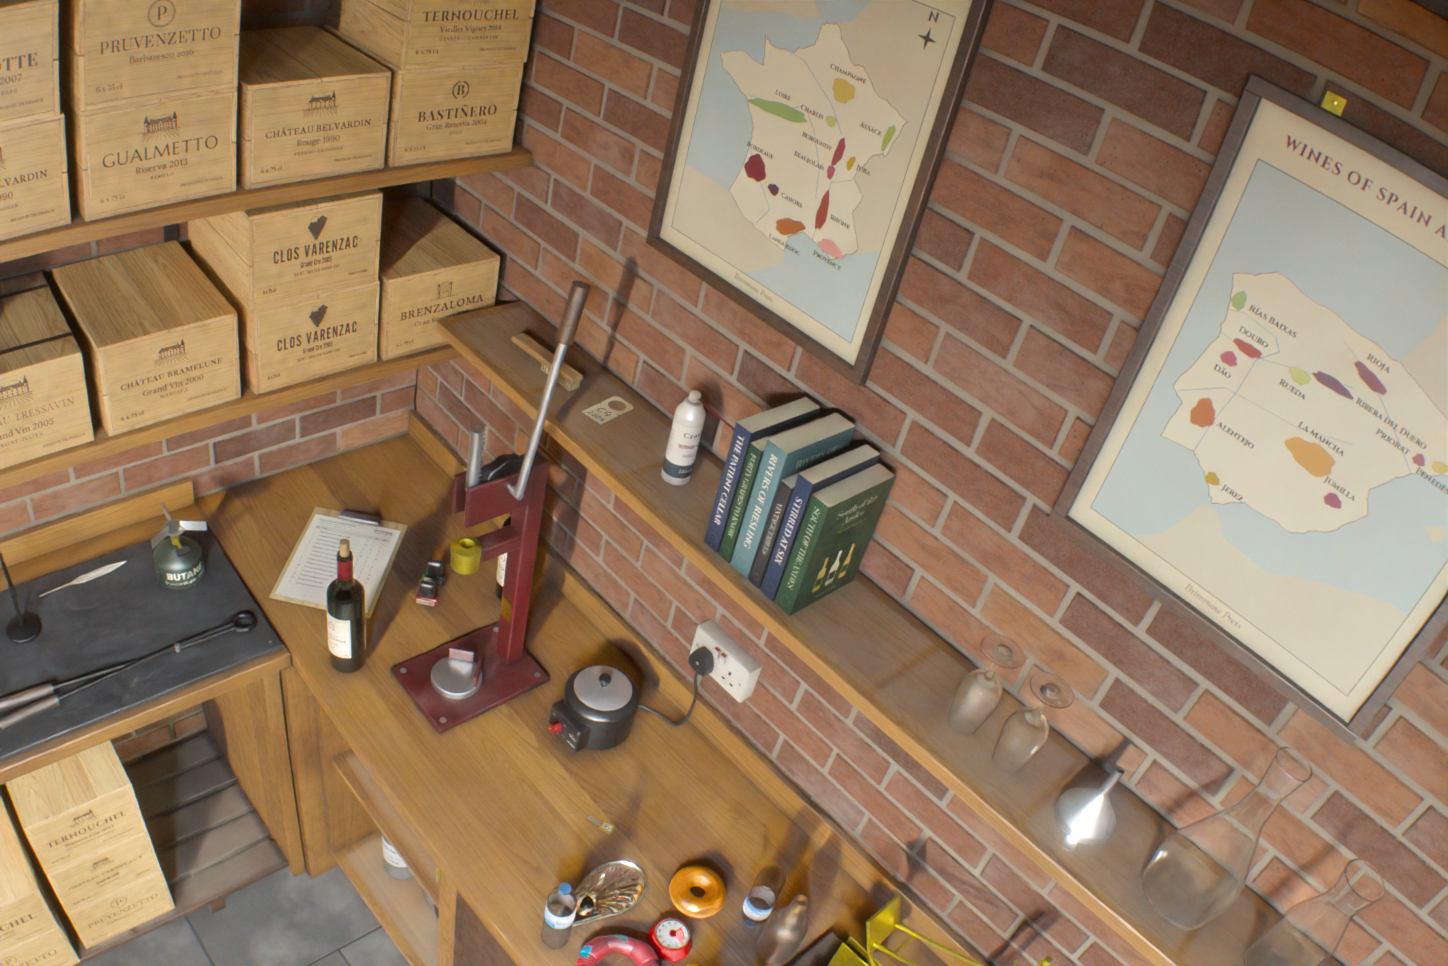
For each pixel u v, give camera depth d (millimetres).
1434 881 1079
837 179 1464
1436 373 951
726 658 1939
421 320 2044
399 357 2056
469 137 1866
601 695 1967
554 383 1677
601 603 2241
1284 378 1085
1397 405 994
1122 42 1115
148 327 1635
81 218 1426
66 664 1818
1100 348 1264
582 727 1949
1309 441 1082
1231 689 1250
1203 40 1040
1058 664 1444
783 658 1879
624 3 1683
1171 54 1073
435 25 1673
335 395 2439
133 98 1366
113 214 1450
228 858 2504
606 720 1946
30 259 1691
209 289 1770
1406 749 1083
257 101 1524
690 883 1778
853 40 1368
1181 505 1226
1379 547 1049
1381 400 1006
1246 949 1204
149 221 1489
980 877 1680
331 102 1622
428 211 2206
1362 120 939
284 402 1893
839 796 1880
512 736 1987
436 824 1787
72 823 1881
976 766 1387
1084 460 1298
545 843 1811
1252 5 987
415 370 2579
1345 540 1079
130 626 1939
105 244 1795
